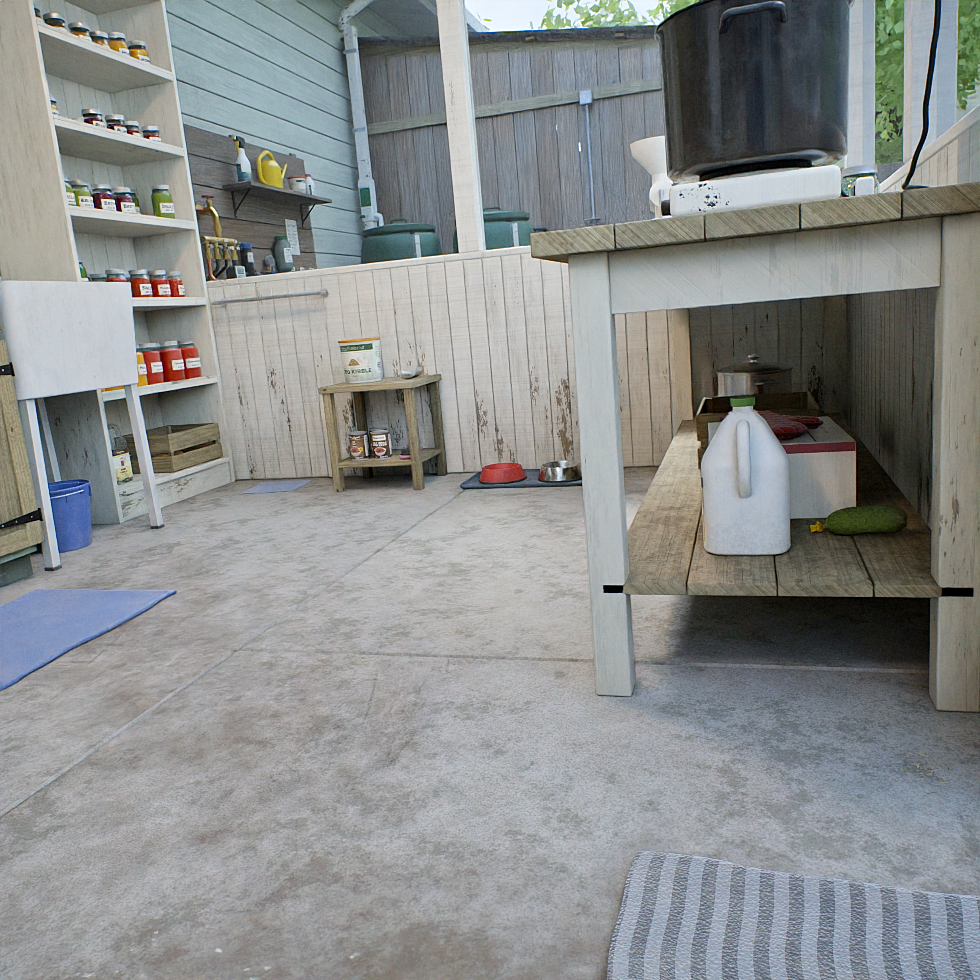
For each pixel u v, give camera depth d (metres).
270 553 2.600
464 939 0.914
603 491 1.378
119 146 3.376
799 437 1.736
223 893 1.025
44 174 3.003
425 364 3.603
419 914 0.959
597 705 1.423
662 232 1.240
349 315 3.652
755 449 1.453
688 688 1.455
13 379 2.508
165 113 3.646
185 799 1.243
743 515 1.468
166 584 2.364
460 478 3.544
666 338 3.306
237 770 1.314
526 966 0.869
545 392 3.485
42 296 2.561
